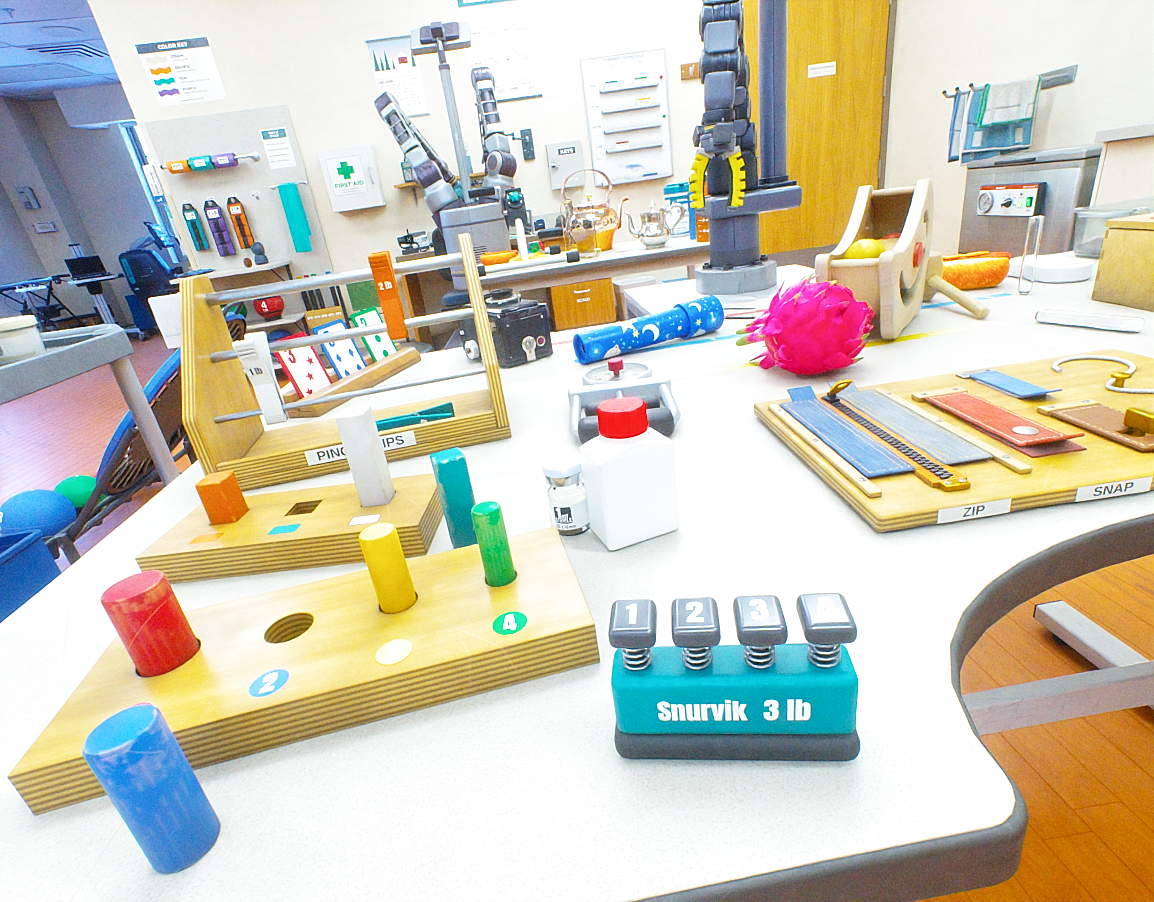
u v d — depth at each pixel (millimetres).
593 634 292
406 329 622
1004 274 885
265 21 3833
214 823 238
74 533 1993
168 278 8071
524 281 2091
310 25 3866
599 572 370
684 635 217
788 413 524
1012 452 408
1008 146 3300
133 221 8295
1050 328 689
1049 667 1190
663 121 4293
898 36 4274
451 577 343
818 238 4743
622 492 374
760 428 538
